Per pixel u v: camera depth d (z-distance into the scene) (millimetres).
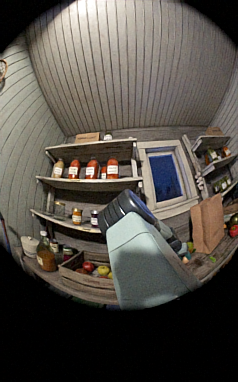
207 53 314
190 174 765
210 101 791
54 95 667
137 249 67
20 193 332
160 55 493
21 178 377
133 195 172
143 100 870
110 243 94
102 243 504
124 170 869
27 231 246
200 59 409
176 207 620
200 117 1042
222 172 711
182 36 286
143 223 104
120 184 564
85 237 525
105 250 467
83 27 254
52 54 350
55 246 323
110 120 1042
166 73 625
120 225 117
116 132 1144
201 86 658
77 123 1007
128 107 927
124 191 173
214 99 746
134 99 857
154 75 654
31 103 476
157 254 51
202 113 978
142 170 838
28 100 431
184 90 746
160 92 794
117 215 138
